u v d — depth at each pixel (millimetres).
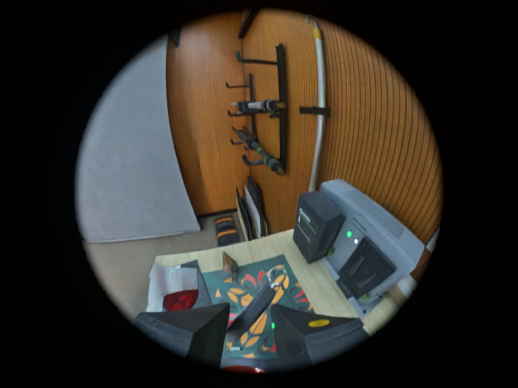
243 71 1078
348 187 274
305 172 570
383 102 169
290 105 541
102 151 723
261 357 117
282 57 413
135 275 909
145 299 715
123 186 992
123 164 902
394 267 115
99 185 839
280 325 56
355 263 200
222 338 54
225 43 831
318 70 279
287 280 276
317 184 504
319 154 414
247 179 1577
